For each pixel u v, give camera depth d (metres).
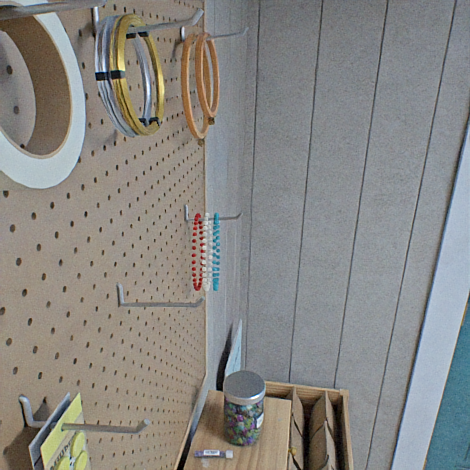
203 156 0.854
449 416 1.863
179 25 0.378
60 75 0.272
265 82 1.470
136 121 0.381
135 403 0.588
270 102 1.492
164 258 0.661
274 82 1.466
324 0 1.352
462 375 1.777
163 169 0.621
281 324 1.822
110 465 0.520
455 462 1.951
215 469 0.858
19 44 0.262
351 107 1.457
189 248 0.808
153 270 0.615
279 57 1.434
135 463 0.609
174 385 0.784
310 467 1.594
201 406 1.193
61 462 0.334
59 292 0.374
